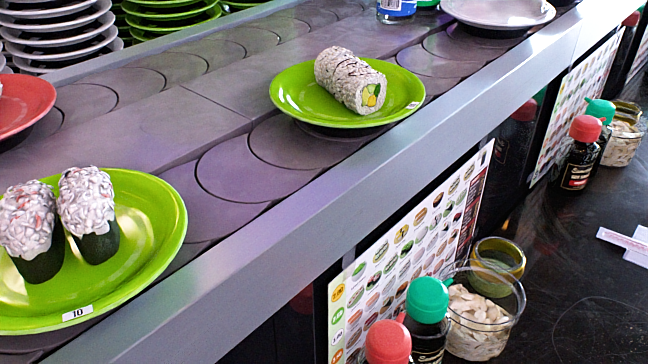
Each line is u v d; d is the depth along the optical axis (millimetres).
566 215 880
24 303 290
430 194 566
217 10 815
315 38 665
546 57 657
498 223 893
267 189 408
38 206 294
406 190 486
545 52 646
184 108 511
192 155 451
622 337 677
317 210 380
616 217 874
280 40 674
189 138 465
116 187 372
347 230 427
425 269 655
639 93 1252
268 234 359
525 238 833
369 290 540
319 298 481
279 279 375
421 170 495
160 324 297
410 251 587
